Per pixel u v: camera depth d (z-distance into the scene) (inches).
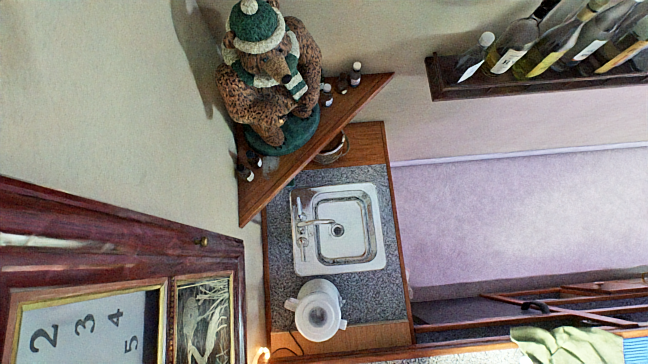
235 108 28.47
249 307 40.23
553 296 76.57
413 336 49.44
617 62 36.15
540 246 82.91
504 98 53.94
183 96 24.42
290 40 26.09
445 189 86.52
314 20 32.69
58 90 12.17
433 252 82.45
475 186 86.75
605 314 50.31
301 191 54.85
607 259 82.17
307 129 39.73
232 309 25.74
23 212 7.40
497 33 37.21
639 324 42.47
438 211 85.05
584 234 83.70
